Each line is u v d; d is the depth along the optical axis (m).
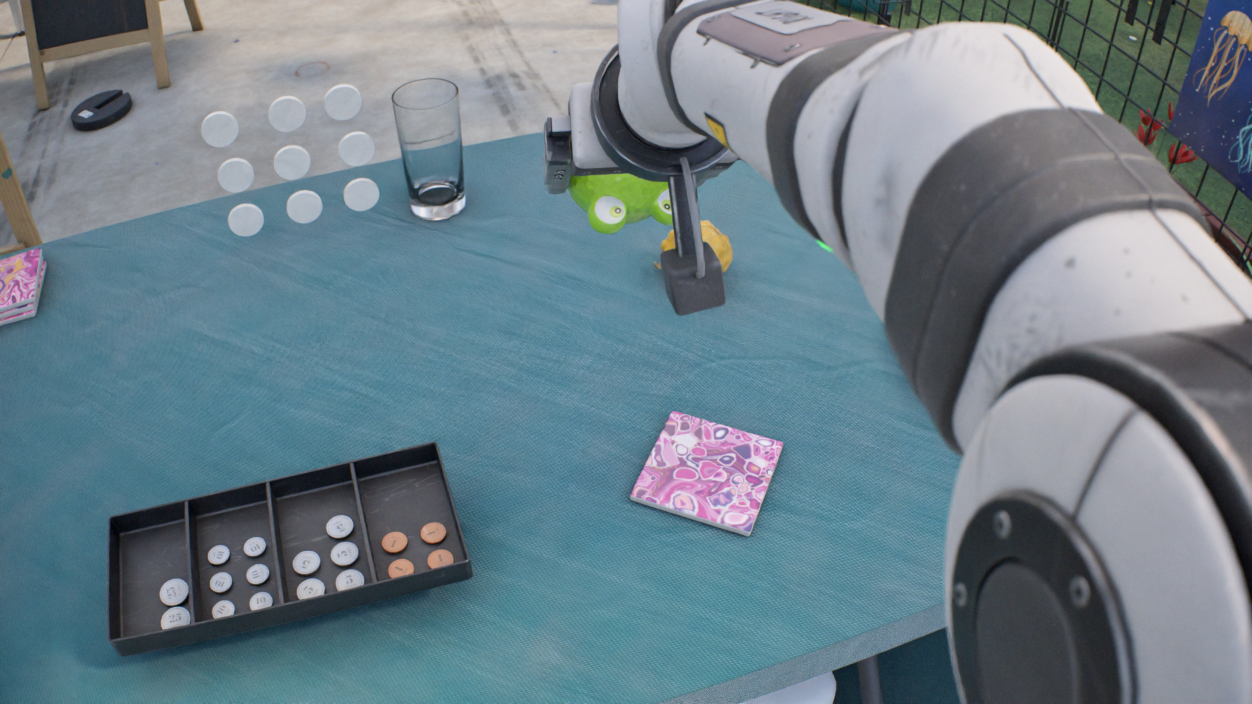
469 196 1.084
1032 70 0.145
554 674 0.655
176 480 0.772
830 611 0.695
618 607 0.697
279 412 0.834
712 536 0.746
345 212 1.062
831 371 0.882
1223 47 1.281
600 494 0.775
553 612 0.693
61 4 2.687
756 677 0.668
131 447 0.797
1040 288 0.120
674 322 0.929
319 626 0.676
